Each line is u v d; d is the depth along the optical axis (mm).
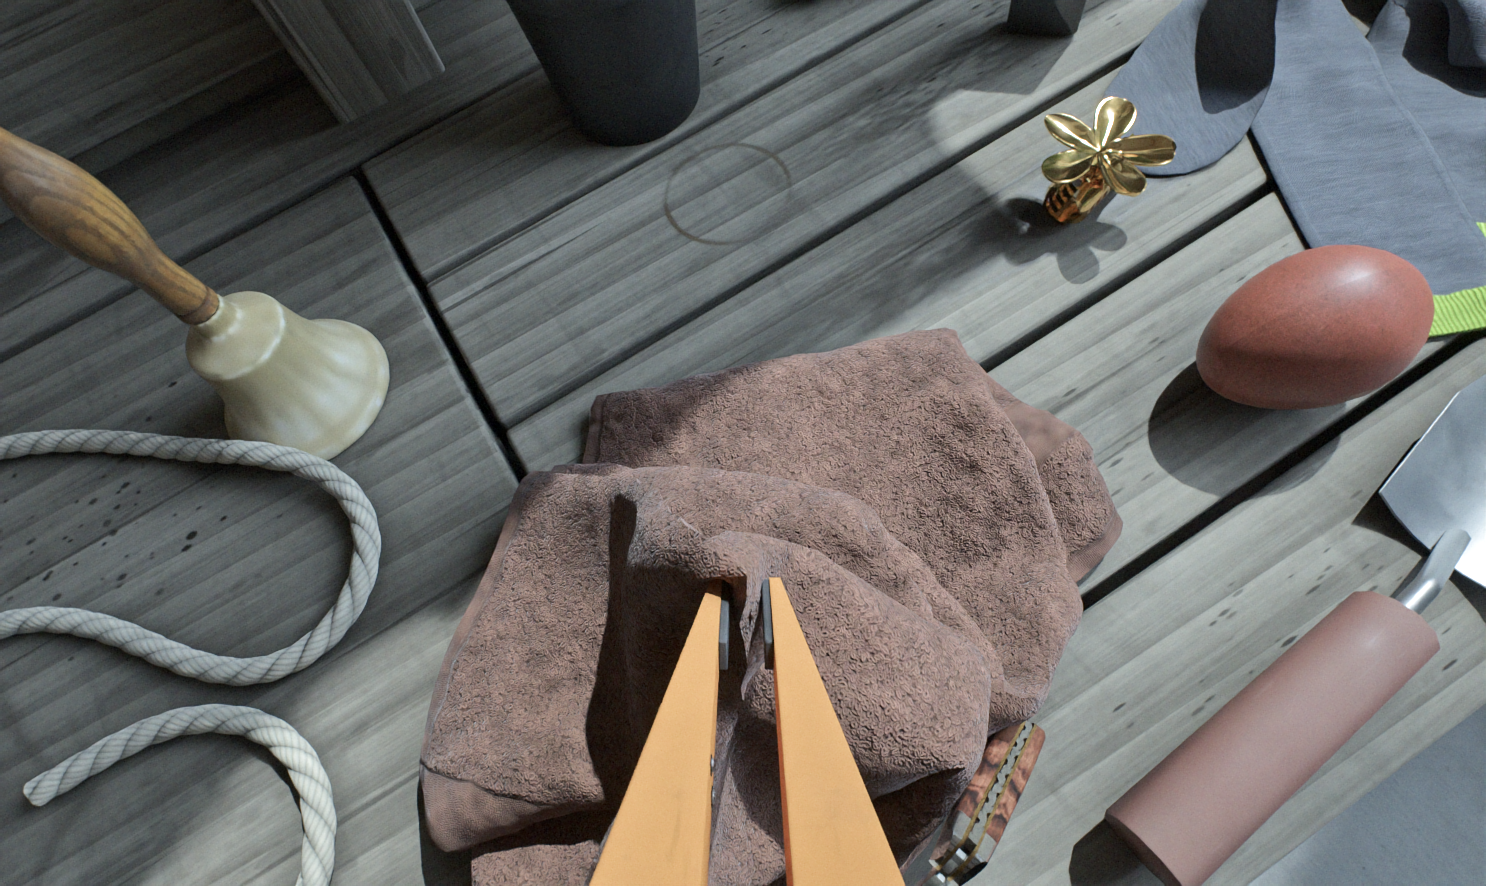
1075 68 398
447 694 286
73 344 407
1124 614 290
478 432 355
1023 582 277
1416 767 1020
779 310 362
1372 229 338
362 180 448
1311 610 283
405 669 315
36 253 436
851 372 314
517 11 349
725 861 221
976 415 287
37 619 331
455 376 370
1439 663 271
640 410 332
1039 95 394
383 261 403
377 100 447
